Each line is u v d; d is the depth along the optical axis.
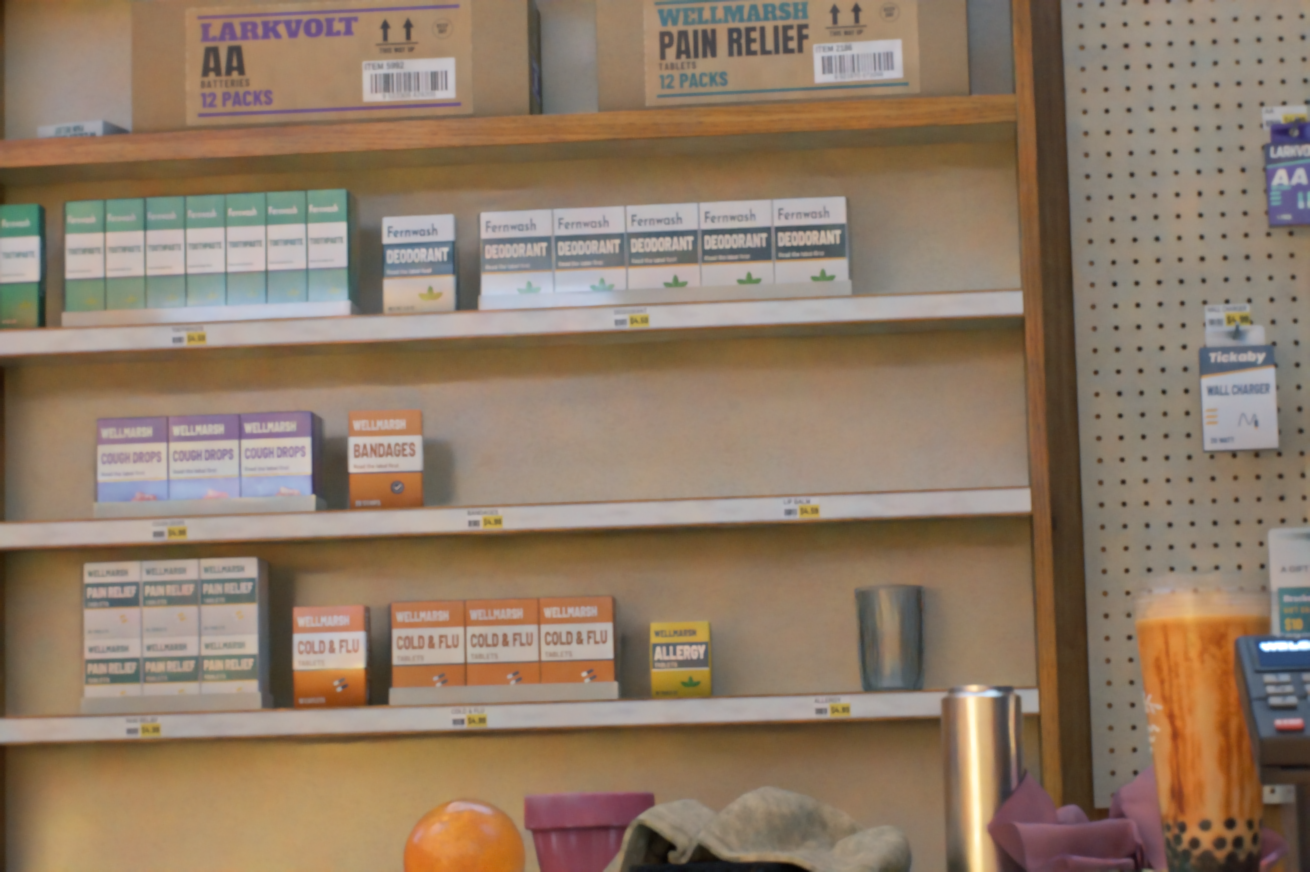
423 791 3.892
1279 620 3.727
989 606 3.858
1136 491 3.848
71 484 3.976
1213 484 3.841
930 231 3.918
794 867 2.312
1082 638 3.853
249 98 3.862
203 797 3.915
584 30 3.986
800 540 3.887
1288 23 3.898
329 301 3.829
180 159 3.849
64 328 3.835
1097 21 3.920
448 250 3.823
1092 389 3.867
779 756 3.859
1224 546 3.831
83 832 3.923
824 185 3.936
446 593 3.918
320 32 3.865
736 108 3.794
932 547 3.872
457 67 3.847
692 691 3.740
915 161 3.929
